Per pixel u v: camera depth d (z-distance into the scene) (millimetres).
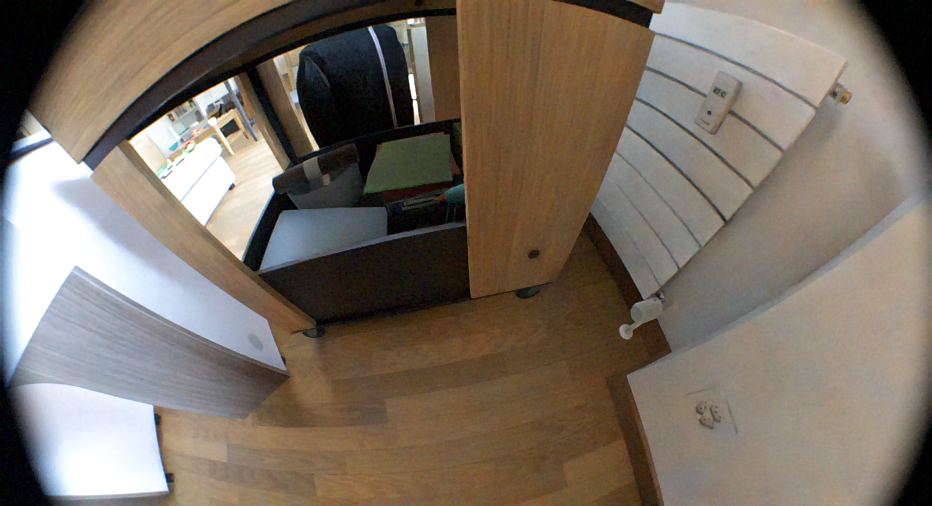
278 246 431
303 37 302
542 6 119
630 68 170
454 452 485
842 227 96
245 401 417
